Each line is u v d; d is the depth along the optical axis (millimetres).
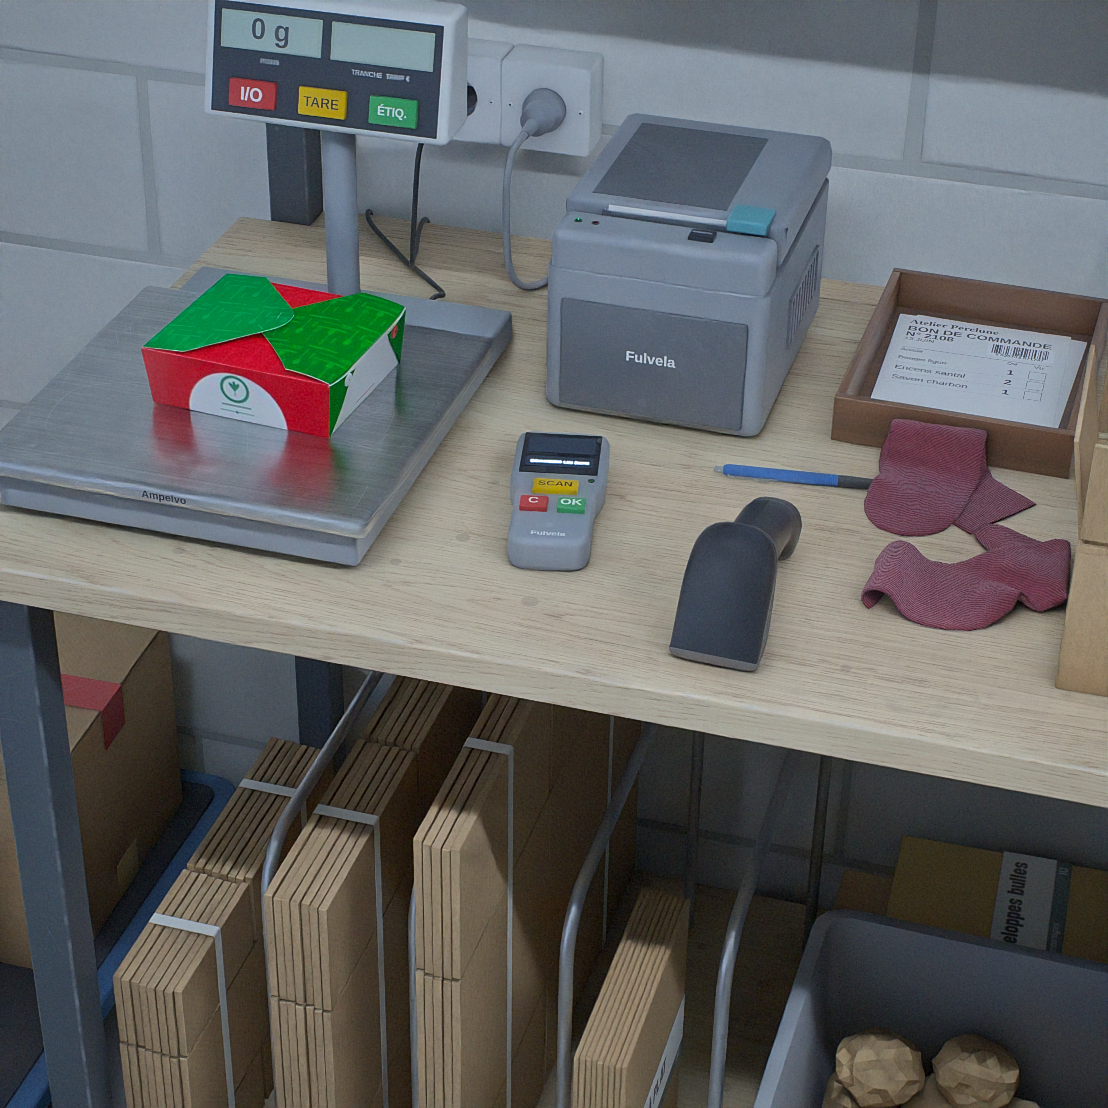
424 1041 1922
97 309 2409
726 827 2525
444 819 1834
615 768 2350
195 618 1660
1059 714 1556
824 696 1570
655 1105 2062
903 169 2077
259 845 2144
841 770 2441
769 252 1785
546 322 2031
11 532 1730
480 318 1957
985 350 1983
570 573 1694
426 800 2110
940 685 1582
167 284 2368
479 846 1857
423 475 1808
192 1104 2052
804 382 1945
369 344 1764
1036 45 1983
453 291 2080
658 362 1837
